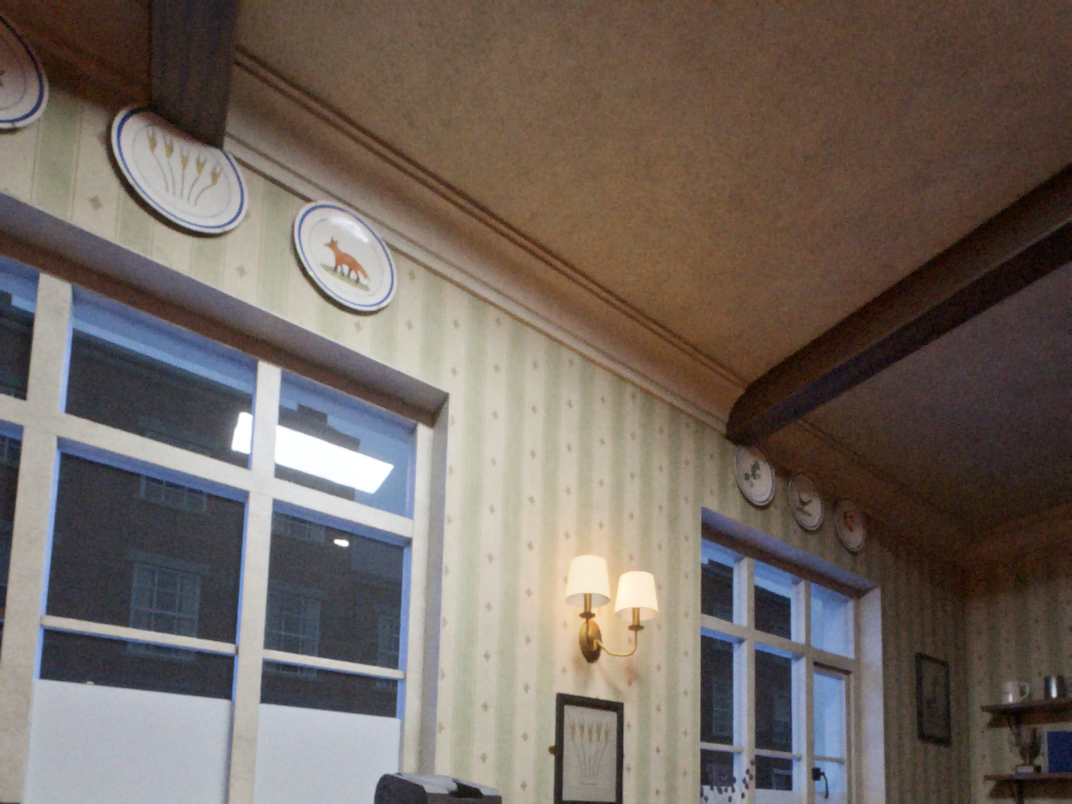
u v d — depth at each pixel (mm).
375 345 1517
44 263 1236
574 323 1859
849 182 1498
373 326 1517
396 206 1529
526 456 1763
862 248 1670
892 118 1359
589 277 1782
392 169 1468
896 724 2922
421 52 1260
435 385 1607
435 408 1695
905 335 1781
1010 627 3253
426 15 1201
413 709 1637
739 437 2282
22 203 1138
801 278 1768
